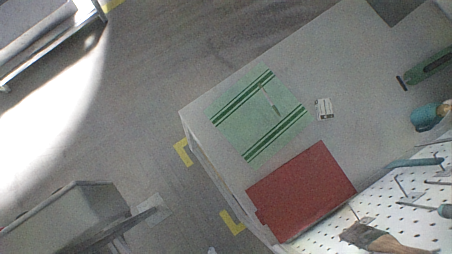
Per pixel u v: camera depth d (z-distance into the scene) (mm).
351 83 862
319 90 862
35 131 1763
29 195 1743
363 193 788
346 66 865
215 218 1720
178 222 1722
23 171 1751
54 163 1751
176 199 1729
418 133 851
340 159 851
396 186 697
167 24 1786
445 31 866
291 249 736
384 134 853
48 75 1780
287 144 855
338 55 867
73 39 1790
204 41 1777
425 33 867
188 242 1715
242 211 1539
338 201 766
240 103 863
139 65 1775
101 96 1768
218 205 1723
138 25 1788
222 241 1712
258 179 851
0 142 1763
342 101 859
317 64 866
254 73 867
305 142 855
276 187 769
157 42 1781
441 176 600
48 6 1542
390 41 867
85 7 1644
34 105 1772
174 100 1760
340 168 771
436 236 444
